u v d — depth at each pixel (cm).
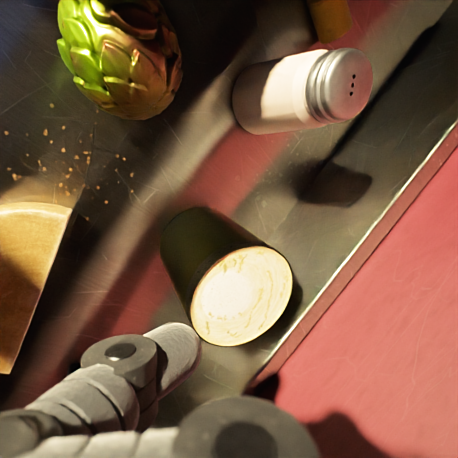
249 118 22.4
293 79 16.9
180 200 25.3
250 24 22.4
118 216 23.6
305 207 29.2
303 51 25.0
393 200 22.4
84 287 24.6
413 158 23.0
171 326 11.2
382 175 24.3
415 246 21.6
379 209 22.8
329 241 24.7
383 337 19.9
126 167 22.5
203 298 17.4
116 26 13.9
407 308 19.8
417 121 24.6
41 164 20.1
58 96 19.1
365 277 23.2
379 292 21.7
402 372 18.1
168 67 15.9
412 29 28.9
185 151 23.9
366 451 17.3
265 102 19.7
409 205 23.7
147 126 22.0
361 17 26.1
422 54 28.6
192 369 10.8
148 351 9.3
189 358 10.5
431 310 18.7
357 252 22.6
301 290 24.2
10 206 18.7
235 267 17.6
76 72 15.0
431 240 21.0
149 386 8.9
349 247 23.0
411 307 19.6
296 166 29.1
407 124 25.3
